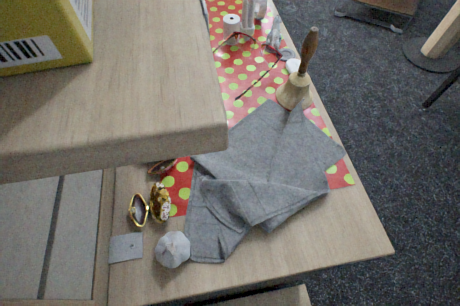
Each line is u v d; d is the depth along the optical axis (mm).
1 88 91
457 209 1313
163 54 102
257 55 620
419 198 1343
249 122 508
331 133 501
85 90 91
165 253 344
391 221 1278
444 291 1118
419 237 1238
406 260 1183
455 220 1283
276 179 432
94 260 339
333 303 1091
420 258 1188
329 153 468
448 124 1603
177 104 88
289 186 413
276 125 505
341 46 1999
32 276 223
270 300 835
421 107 1668
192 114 86
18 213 219
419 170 1430
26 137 80
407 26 2145
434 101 1617
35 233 235
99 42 105
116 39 107
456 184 1387
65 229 282
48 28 84
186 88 92
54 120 84
